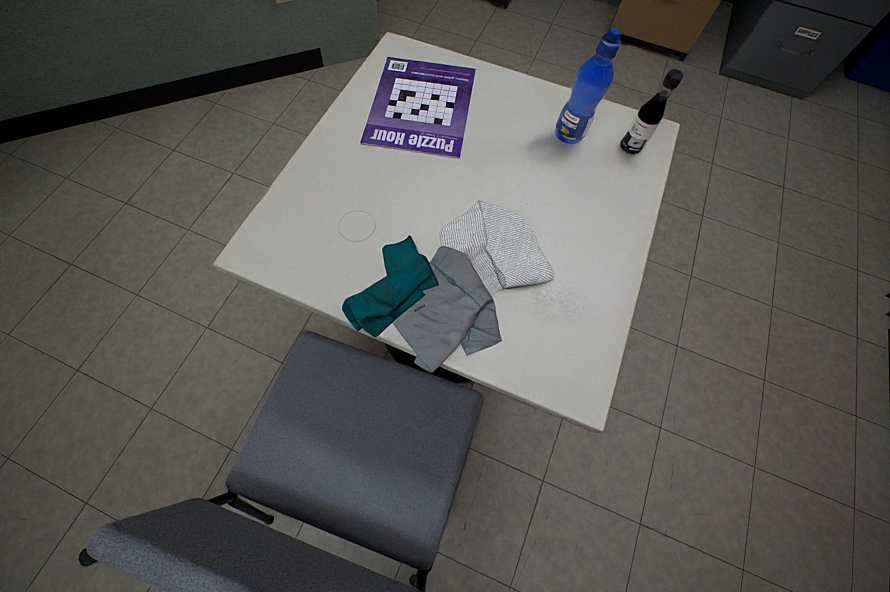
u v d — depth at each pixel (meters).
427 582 1.202
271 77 2.011
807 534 1.274
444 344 0.707
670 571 1.227
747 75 2.067
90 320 1.499
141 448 1.328
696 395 1.443
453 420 0.925
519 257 0.783
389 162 0.882
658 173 0.889
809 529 1.280
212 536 0.625
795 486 1.330
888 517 1.298
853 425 1.413
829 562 1.244
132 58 1.724
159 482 1.290
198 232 1.659
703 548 1.253
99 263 1.593
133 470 1.301
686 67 2.133
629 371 1.473
